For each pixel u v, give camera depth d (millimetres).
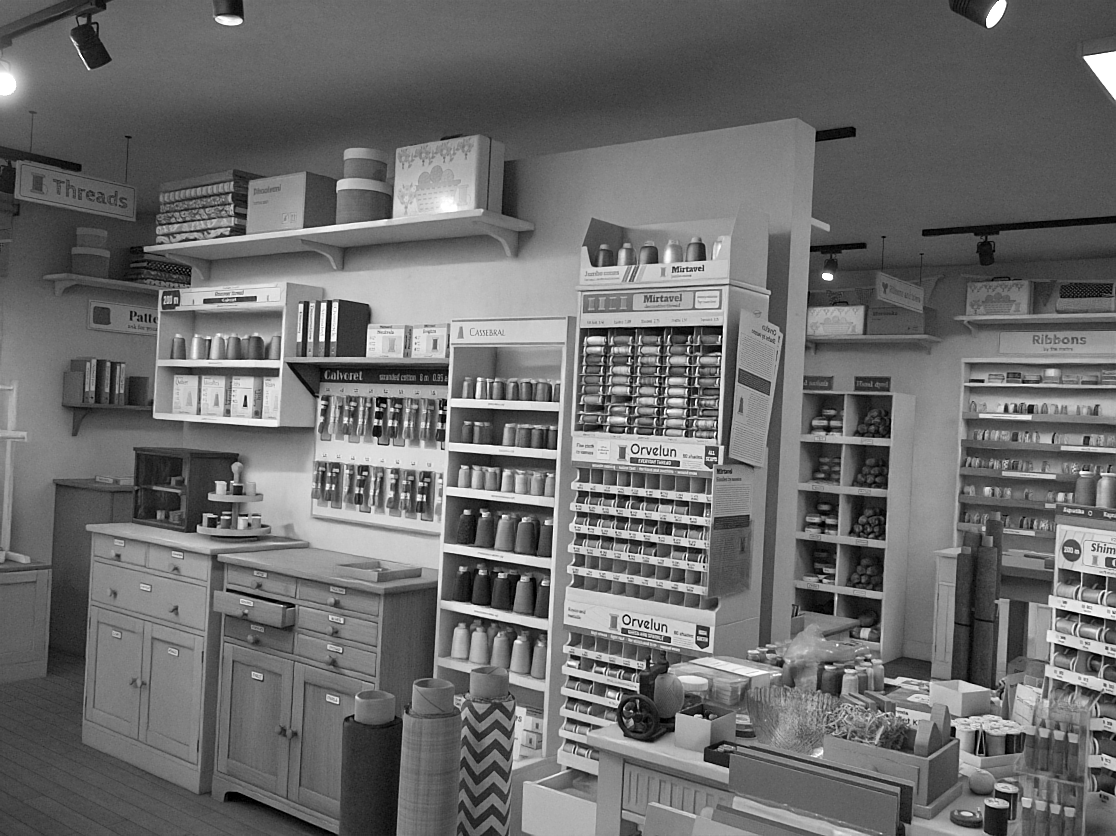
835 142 4028
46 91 3884
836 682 2421
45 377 5872
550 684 3094
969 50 3014
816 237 5984
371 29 3088
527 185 3485
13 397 5365
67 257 5943
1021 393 6422
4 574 5082
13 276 5715
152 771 3963
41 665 5239
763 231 2798
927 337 6525
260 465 4311
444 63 3353
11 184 4813
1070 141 3858
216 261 4547
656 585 2760
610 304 2891
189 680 3847
